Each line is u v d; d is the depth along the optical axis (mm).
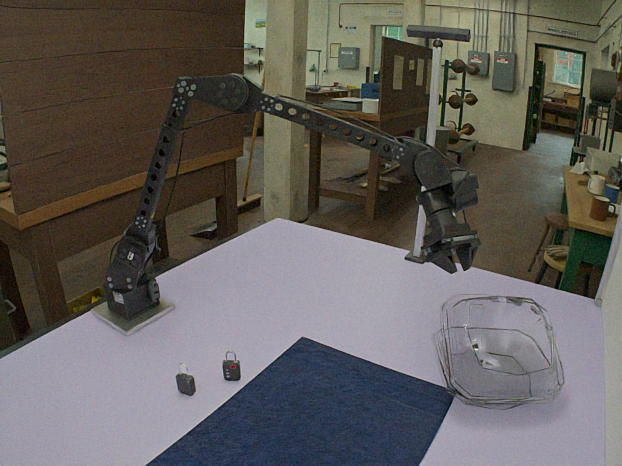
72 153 1183
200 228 3332
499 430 651
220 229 2023
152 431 626
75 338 830
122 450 578
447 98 6096
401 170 4481
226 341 873
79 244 1305
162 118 1483
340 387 755
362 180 4037
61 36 1018
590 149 3069
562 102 11335
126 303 879
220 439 624
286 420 674
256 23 9323
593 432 618
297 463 591
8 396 634
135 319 901
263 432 646
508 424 662
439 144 5003
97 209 1345
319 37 8720
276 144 3176
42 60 990
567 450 589
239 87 732
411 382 769
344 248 1328
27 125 1011
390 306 1026
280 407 702
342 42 8516
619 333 741
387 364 825
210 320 941
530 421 663
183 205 1719
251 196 3776
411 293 1086
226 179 1906
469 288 1116
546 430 639
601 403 683
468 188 828
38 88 1008
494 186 4894
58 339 817
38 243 1146
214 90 732
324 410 699
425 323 961
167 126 775
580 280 2710
